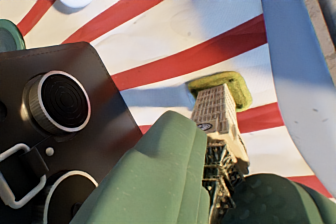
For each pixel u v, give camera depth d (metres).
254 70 0.090
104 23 0.129
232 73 0.093
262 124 0.096
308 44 0.079
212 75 0.099
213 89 0.096
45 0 0.153
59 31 0.157
